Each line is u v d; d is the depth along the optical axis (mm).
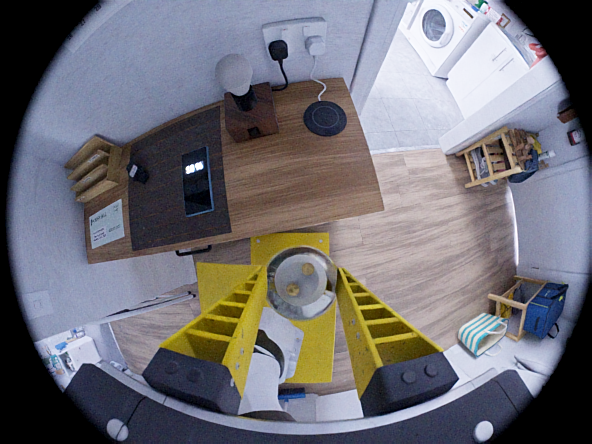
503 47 431
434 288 1132
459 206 1167
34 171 178
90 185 387
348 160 394
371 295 78
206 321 60
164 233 392
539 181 766
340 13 218
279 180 395
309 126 393
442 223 1163
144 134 416
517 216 1096
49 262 231
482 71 740
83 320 307
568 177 432
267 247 1171
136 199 401
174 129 411
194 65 279
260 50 293
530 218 927
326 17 228
